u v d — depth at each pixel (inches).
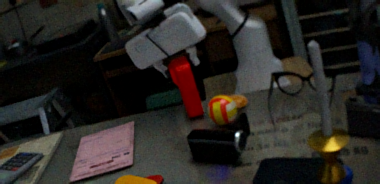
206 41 80.44
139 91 109.83
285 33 95.44
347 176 19.76
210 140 29.47
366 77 27.10
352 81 32.93
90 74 118.72
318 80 15.27
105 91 97.10
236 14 43.57
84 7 107.03
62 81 122.60
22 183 38.72
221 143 28.88
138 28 99.55
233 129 29.62
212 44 80.40
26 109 75.46
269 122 32.54
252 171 27.97
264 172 26.12
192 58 35.21
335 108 30.40
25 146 46.51
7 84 128.68
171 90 92.57
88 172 36.09
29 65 97.11
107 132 41.78
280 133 30.56
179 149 34.32
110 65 94.44
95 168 36.24
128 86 103.27
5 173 40.35
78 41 95.40
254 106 35.81
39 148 44.44
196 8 99.34
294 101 33.89
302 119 30.99
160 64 38.11
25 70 124.03
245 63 46.61
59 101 76.81
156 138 37.50
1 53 116.82
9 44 119.65
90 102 104.18
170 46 35.41
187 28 33.23
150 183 30.67
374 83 27.08
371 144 24.86
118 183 32.34
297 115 31.78
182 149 34.14
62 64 119.44
